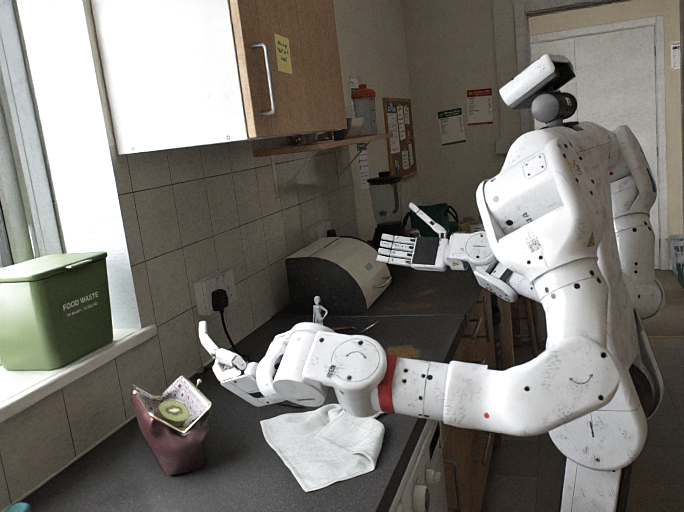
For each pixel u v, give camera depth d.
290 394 0.920
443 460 1.528
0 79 1.302
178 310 1.546
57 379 1.147
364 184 3.045
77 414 1.216
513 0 3.801
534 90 1.069
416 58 4.037
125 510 1.011
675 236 5.438
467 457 1.869
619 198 1.245
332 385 0.859
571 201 0.839
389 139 3.471
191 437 1.087
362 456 1.081
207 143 1.291
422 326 1.754
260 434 1.219
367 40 3.217
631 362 1.142
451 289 2.102
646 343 1.194
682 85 3.667
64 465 1.176
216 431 1.254
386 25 3.596
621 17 5.240
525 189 0.896
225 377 1.021
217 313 1.717
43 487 1.115
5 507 1.055
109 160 1.343
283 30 1.408
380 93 3.403
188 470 1.098
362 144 3.046
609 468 1.086
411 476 1.186
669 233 5.471
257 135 1.262
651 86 5.280
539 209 0.896
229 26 1.226
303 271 1.969
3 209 1.320
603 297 0.838
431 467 1.345
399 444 1.119
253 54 1.263
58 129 1.364
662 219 5.451
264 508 0.972
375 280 2.092
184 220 1.589
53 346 1.177
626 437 1.059
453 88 4.008
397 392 0.856
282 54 1.395
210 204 1.710
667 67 5.217
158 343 1.465
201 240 1.659
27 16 1.329
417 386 0.852
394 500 1.074
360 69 3.078
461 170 4.099
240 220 1.864
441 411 0.847
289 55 1.431
